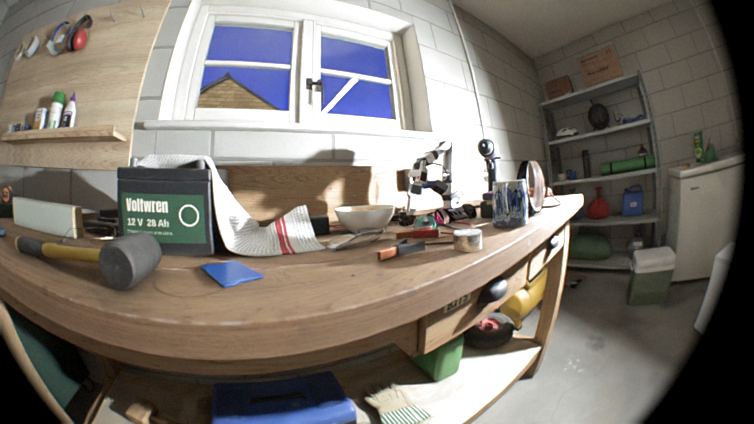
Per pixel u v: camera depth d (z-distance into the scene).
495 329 0.728
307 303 0.194
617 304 0.559
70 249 0.116
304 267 0.307
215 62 0.874
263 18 0.986
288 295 0.211
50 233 0.159
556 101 1.655
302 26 1.071
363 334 0.186
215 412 0.254
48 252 0.085
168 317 0.122
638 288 0.437
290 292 0.219
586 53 1.409
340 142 0.887
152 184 0.295
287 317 0.164
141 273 0.157
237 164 0.720
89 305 0.078
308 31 1.055
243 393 0.363
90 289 0.100
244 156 0.734
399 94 1.252
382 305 0.199
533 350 0.521
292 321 0.163
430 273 0.253
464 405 0.384
